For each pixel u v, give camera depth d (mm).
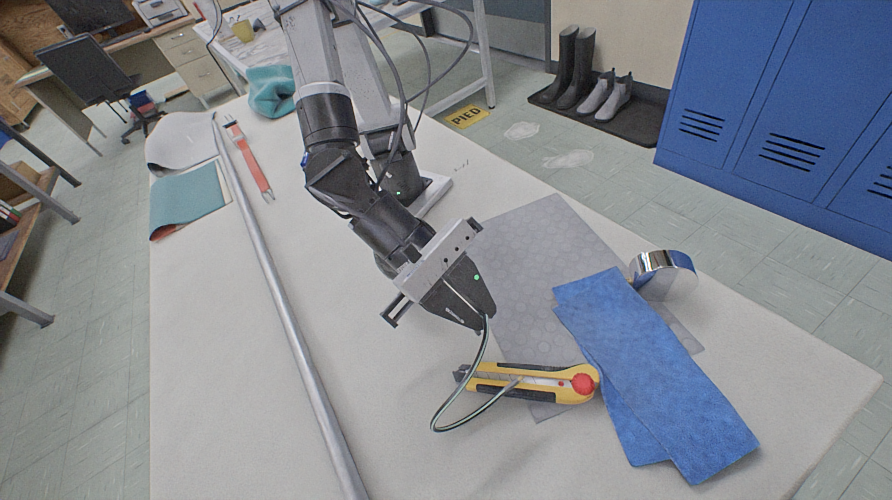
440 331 513
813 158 1189
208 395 525
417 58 3394
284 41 1740
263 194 868
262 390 511
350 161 343
